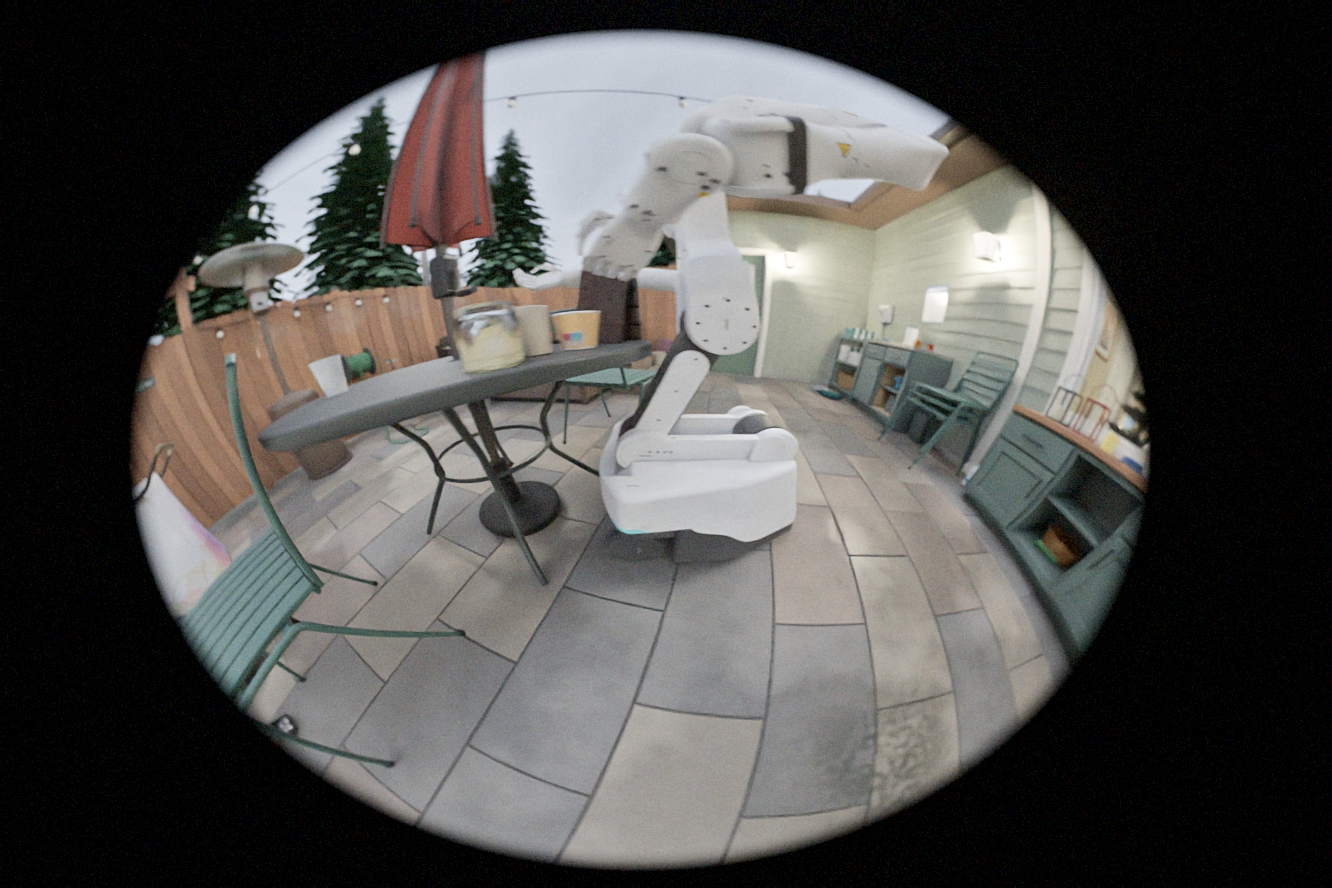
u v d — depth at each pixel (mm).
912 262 1141
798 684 326
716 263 369
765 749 184
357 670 236
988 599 293
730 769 151
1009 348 530
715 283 396
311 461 1003
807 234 1833
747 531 635
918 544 630
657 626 535
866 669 304
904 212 829
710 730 256
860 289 2052
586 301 513
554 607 582
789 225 1826
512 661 416
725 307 426
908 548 628
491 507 886
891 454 1281
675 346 549
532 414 2004
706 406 2079
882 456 1264
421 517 875
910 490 933
